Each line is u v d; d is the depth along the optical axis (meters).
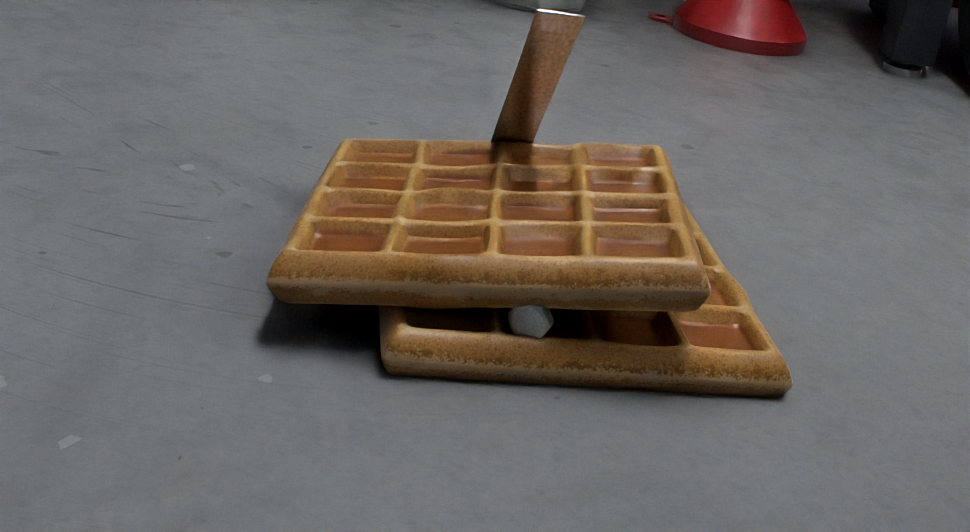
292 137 0.651
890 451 0.442
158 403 0.400
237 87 0.715
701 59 0.949
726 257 0.587
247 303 0.473
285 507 0.360
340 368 0.438
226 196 0.565
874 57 1.053
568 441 0.416
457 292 0.435
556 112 0.763
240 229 0.534
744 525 0.386
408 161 0.564
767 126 0.805
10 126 0.607
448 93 0.766
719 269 0.528
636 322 0.483
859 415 0.463
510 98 0.537
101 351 0.425
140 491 0.357
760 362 0.459
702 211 0.640
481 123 0.720
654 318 0.487
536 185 0.533
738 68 0.940
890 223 0.667
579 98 0.799
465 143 0.573
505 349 0.441
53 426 0.380
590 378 0.448
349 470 0.382
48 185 0.547
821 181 0.716
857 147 0.792
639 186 0.532
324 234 0.471
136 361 0.422
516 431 0.417
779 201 0.673
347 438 0.398
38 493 0.349
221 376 0.422
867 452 0.439
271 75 0.746
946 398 0.486
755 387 0.460
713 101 0.841
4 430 0.374
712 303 0.510
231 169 0.597
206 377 0.420
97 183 0.557
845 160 0.762
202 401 0.405
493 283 0.434
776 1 1.004
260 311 0.469
